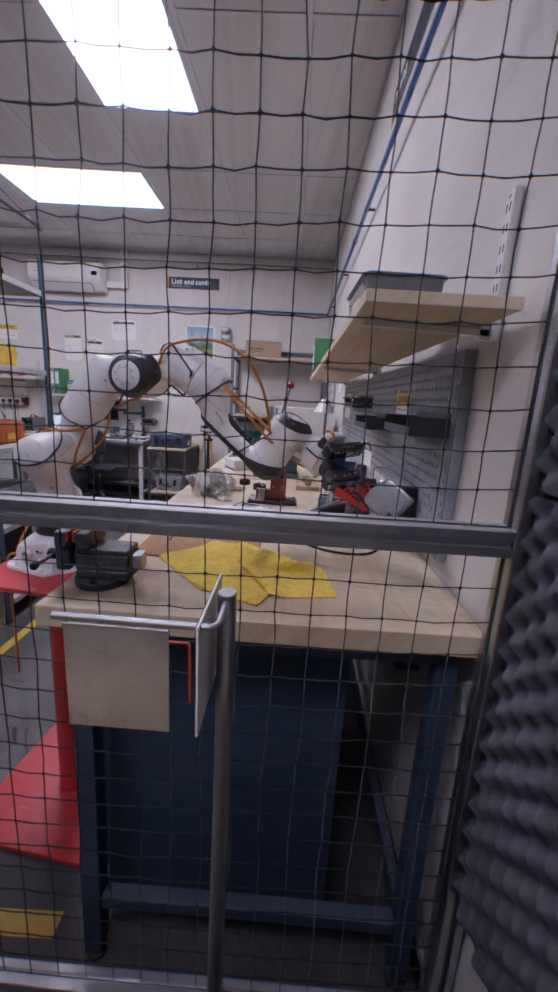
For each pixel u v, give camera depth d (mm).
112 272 4662
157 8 1718
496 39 807
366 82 2036
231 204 3360
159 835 956
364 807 1280
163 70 2029
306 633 686
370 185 2296
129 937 953
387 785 1208
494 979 558
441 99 1123
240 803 926
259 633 689
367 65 1939
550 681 480
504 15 779
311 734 877
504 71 762
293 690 855
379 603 776
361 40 1814
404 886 830
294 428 976
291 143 2532
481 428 756
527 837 519
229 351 4802
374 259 2017
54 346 4870
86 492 4754
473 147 878
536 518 538
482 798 608
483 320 669
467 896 636
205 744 895
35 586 1016
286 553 1007
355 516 571
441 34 1167
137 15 1756
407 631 682
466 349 787
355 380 2429
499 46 791
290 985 793
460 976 709
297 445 1009
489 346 743
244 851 957
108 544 788
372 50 1859
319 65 1954
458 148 966
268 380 4856
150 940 949
